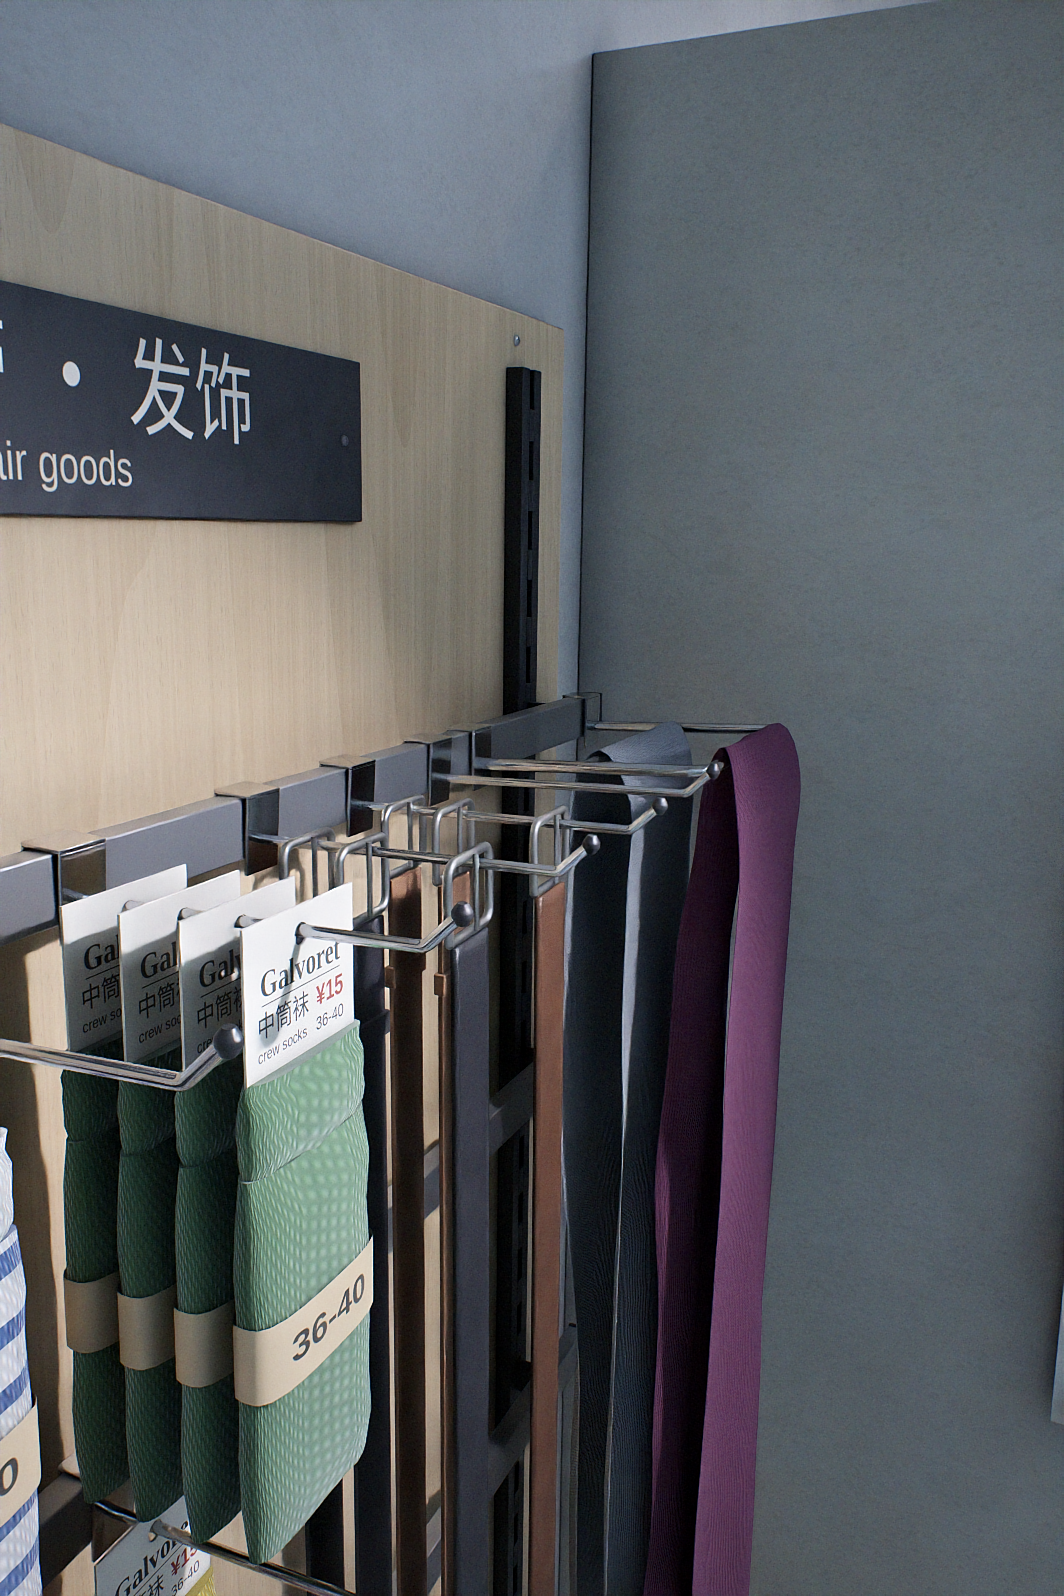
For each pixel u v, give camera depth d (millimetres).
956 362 980
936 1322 1122
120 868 547
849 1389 1167
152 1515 520
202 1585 604
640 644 1124
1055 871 1015
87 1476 527
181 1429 502
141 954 485
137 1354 501
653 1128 936
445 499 872
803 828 1093
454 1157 596
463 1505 640
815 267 1010
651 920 890
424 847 715
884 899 1075
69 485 560
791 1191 1156
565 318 1057
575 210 1054
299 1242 484
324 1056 495
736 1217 902
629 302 1076
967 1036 1067
